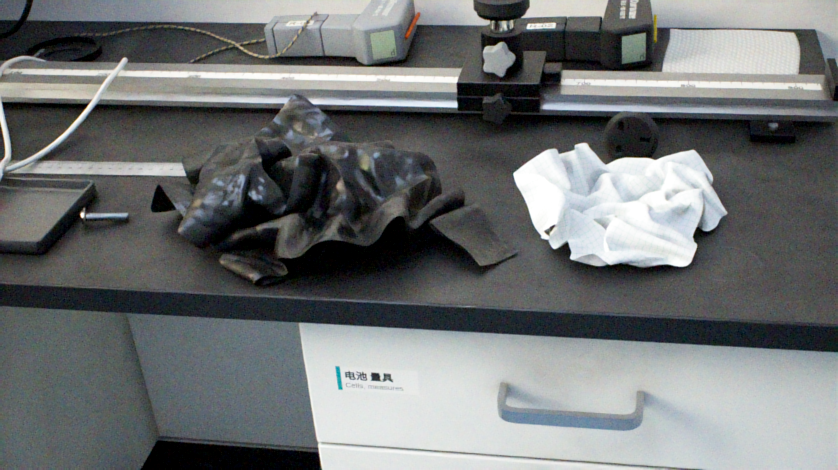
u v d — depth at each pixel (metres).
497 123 1.043
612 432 0.905
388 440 0.951
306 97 1.100
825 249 0.853
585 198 0.889
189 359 1.689
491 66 1.031
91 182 0.975
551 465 0.938
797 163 0.973
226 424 1.758
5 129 1.096
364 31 1.181
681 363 0.853
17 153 1.065
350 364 0.907
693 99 1.033
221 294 0.842
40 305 0.877
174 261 0.883
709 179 0.912
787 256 0.847
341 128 1.078
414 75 1.104
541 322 0.809
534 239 0.886
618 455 0.919
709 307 0.795
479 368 0.888
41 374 1.420
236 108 1.130
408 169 0.932
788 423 0.871
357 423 0.945
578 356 0.865
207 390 1.721
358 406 0.933
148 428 1.751
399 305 0.820
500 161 1.003
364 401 0.929
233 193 0.858
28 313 1.381
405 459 0.961
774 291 0.808
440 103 1.077
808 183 0.942
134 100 1.126
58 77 1.144
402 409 0.927
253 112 1.120
